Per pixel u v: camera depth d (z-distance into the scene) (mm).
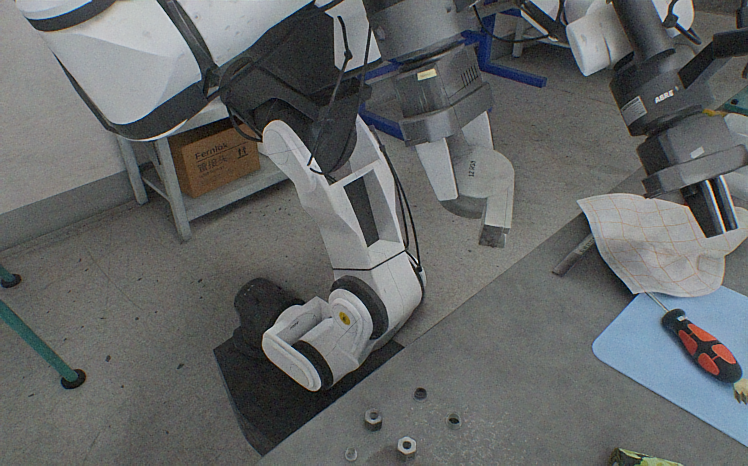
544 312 663
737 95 1190
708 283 695
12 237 2184
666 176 560
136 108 415
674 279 704
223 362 1476
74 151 2204
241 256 2134
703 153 565
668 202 822
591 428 531
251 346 1496
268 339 1341
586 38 603
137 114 421
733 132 985
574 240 783
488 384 576
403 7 446
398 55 469
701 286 691
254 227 2296
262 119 971
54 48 380
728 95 3423
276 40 766
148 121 428
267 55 474
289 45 751
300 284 1993
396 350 1503
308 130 913
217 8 385
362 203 1016
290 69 785
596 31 599
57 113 2095
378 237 1059
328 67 773
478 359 604
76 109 2137
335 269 1047
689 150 563
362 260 974
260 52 816
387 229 1031
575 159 2755
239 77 462
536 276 718
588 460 503
